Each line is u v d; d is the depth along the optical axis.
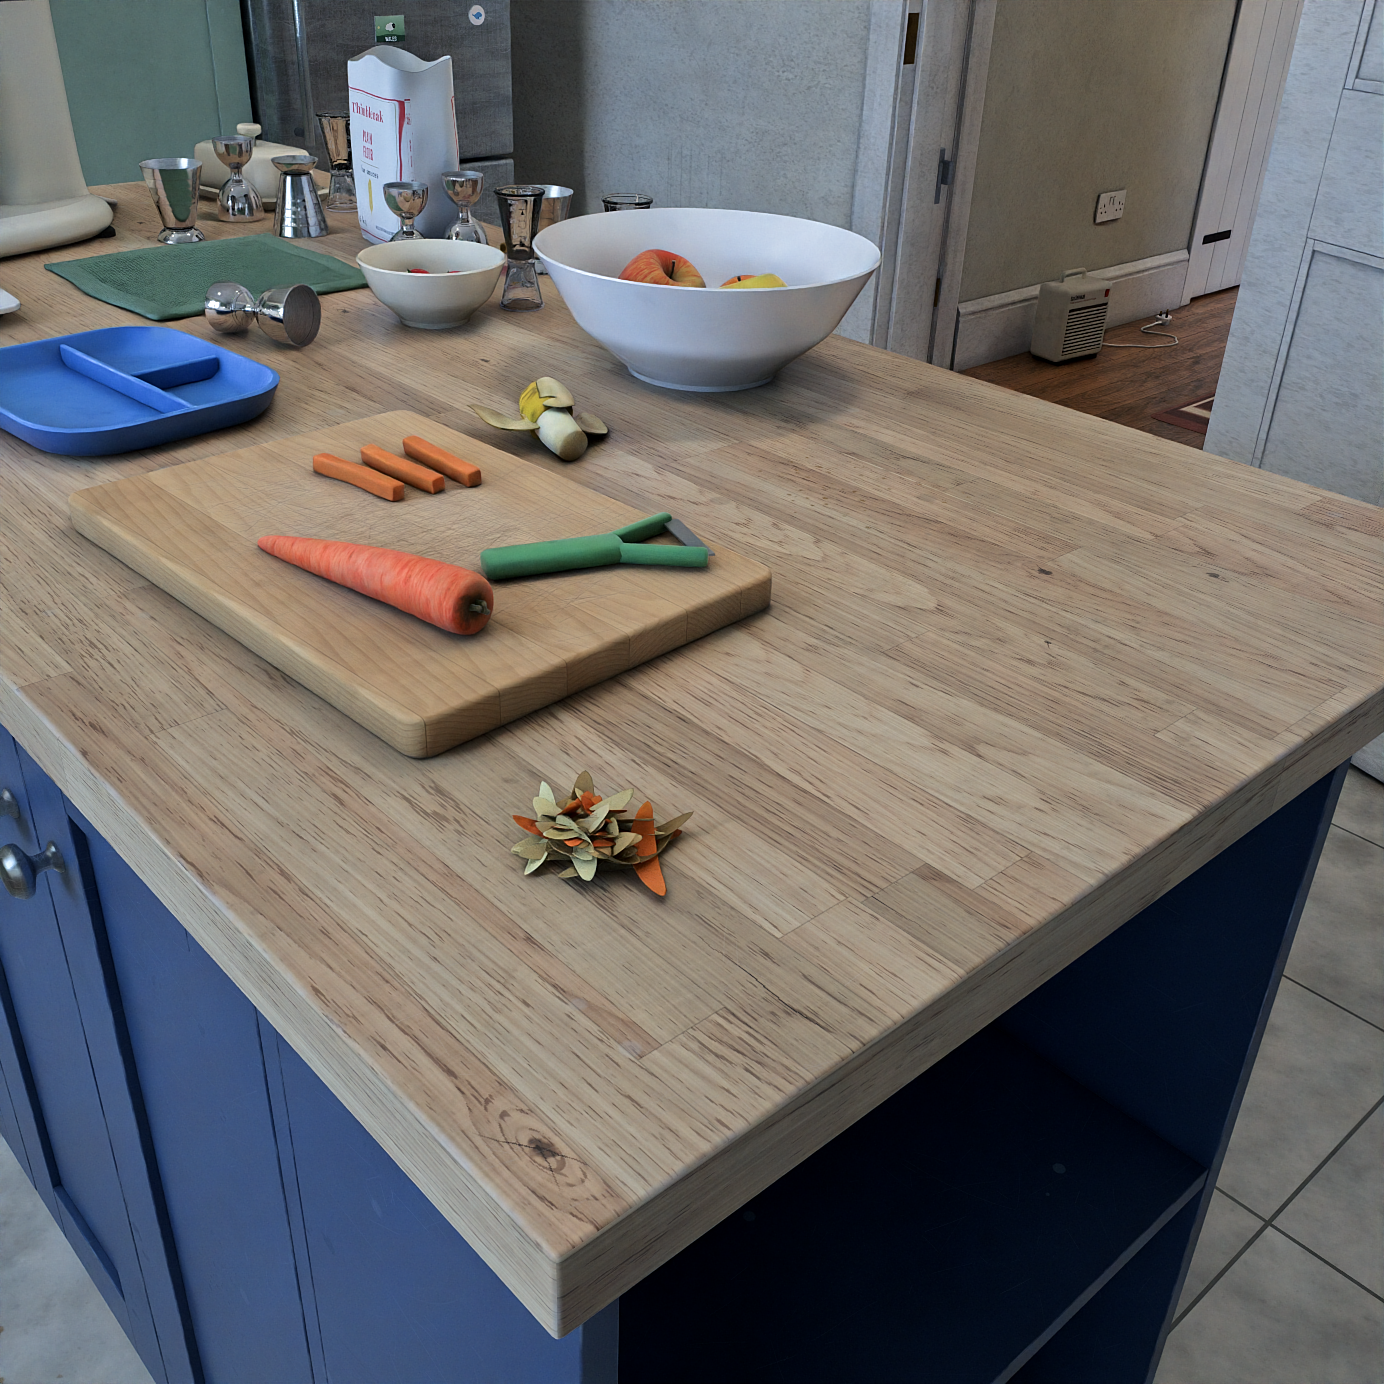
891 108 2.907
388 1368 0.673
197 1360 1.054
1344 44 2.128
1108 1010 1.011
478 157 3.311
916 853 0.607
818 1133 0.507
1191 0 4.342
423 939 0.547
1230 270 5.170
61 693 0.696
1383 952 1.974
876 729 0.694
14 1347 1.382
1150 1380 1.115
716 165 3.342
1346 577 0.868
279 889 0.570
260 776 0.639
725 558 0.808
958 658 0.760
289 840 0.599
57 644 0.738
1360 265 2.188
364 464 0.913
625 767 0.656
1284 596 0.842
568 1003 0.519
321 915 0.557
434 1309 0.596
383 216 1.475
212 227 1.566
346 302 1.323
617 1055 0.497
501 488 0.886
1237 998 0.924
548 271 1.100
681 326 1.049
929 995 0.530
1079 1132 1.013
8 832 0.933
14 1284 1.442
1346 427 2.269
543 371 1.164
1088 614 0.812
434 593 0.703
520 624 0.729
